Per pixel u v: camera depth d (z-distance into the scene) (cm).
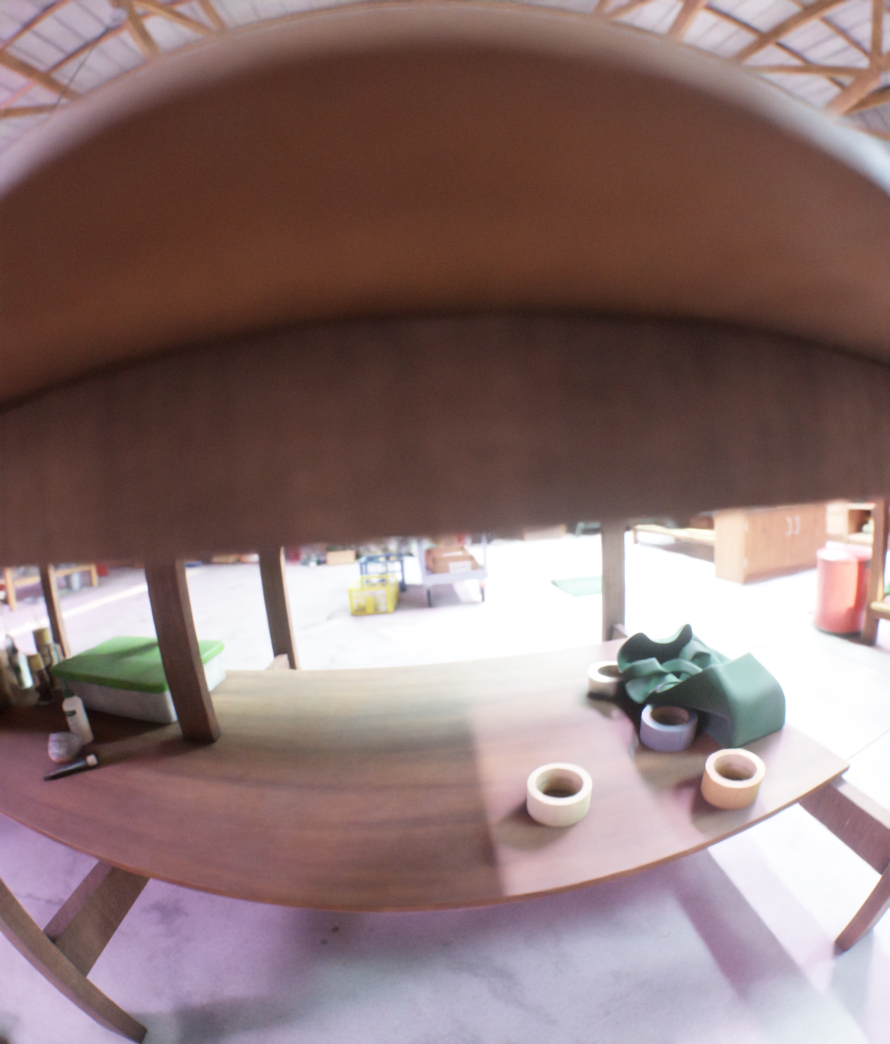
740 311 13.0
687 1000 25.9
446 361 14.3
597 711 80.2
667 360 14.6
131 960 30.4
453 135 5.7
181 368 13.8
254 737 76.8
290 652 133.9
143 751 65.5
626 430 14.7
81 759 54.4
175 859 39.2
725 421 14.9
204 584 392.2
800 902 34.0
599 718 77.3
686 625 92.9
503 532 14.8
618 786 55.3
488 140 5.8
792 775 44.1
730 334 14.7
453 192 7.5
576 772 55.4
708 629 174.3
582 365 14.5
